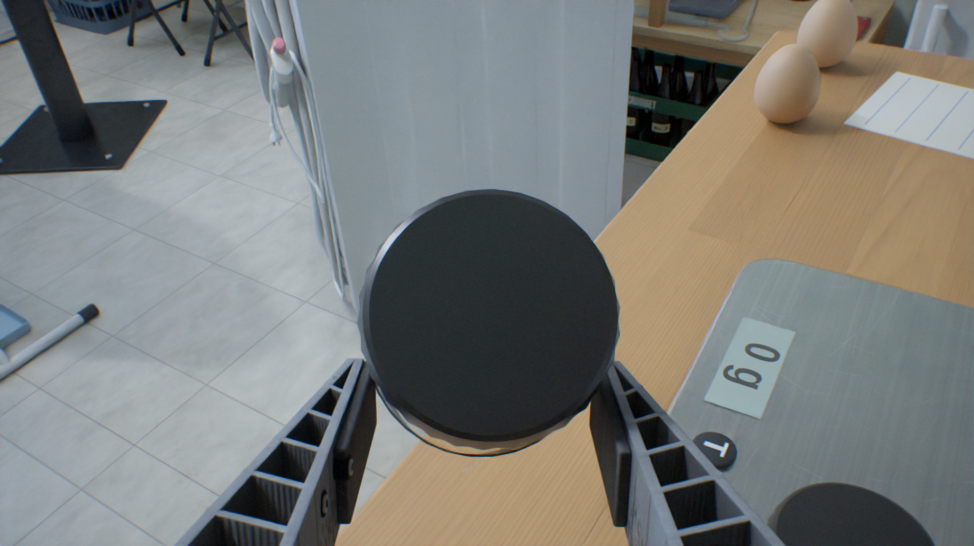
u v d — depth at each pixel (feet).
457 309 0.402
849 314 1.267
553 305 0.404
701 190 1.670
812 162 1.728
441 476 1.143
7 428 5.343
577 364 0.399
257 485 0.362
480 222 0.411
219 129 8.475
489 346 0.399
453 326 0.400
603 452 0.443
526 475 1.135
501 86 4.953
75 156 8.103
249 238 6.893
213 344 5.872
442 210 0.411
